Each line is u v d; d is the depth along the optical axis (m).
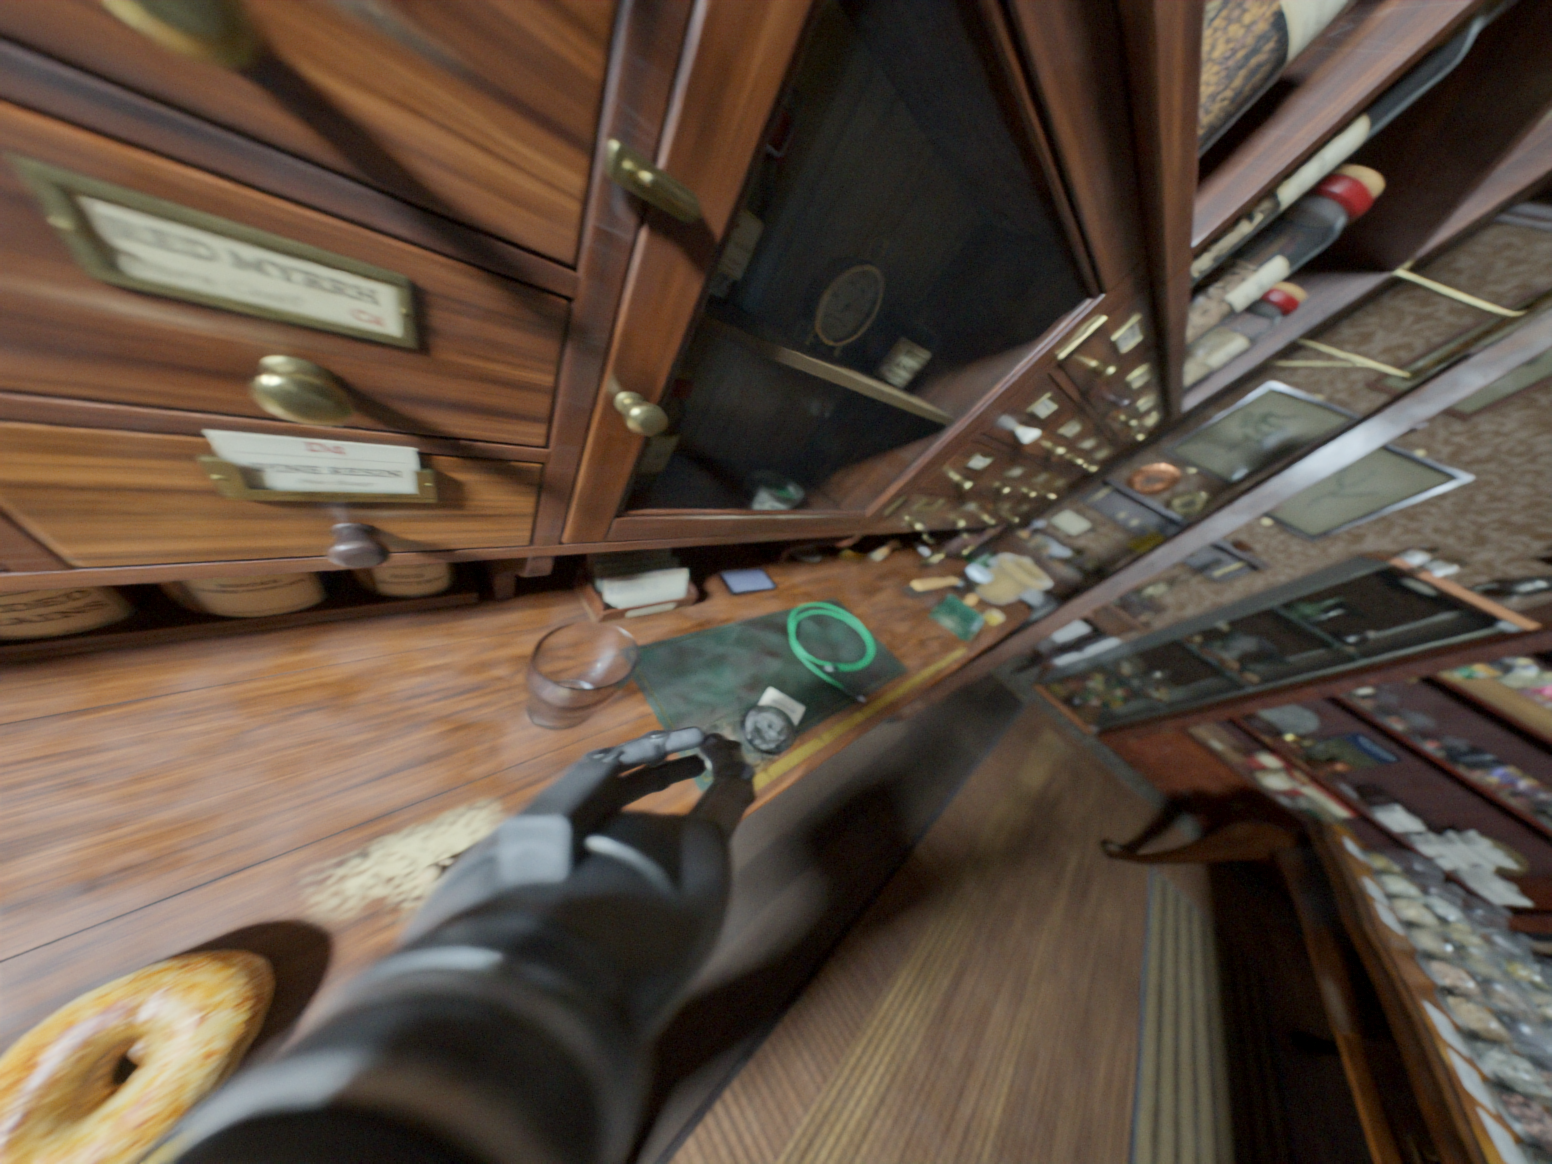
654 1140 0.699
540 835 0.086
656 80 0.133
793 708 0.540
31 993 0.198
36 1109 0.168
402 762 0.326
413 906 0.271
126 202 0.108
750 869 1.083
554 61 0.120
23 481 0.147
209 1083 0.188
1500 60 0.397
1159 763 2.191
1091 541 2.461
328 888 0.262
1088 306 0.376
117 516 0.169
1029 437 0.542
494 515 0.263
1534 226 1.403
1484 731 1.656
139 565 0.192
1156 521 2.215
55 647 0.284
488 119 0.124
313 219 0.125
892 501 0.582
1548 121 0.590
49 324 0.120
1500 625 1.406
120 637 0.299
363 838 0.285
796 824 1.229
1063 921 1.356
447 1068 0.052
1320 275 0.747
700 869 0.102
